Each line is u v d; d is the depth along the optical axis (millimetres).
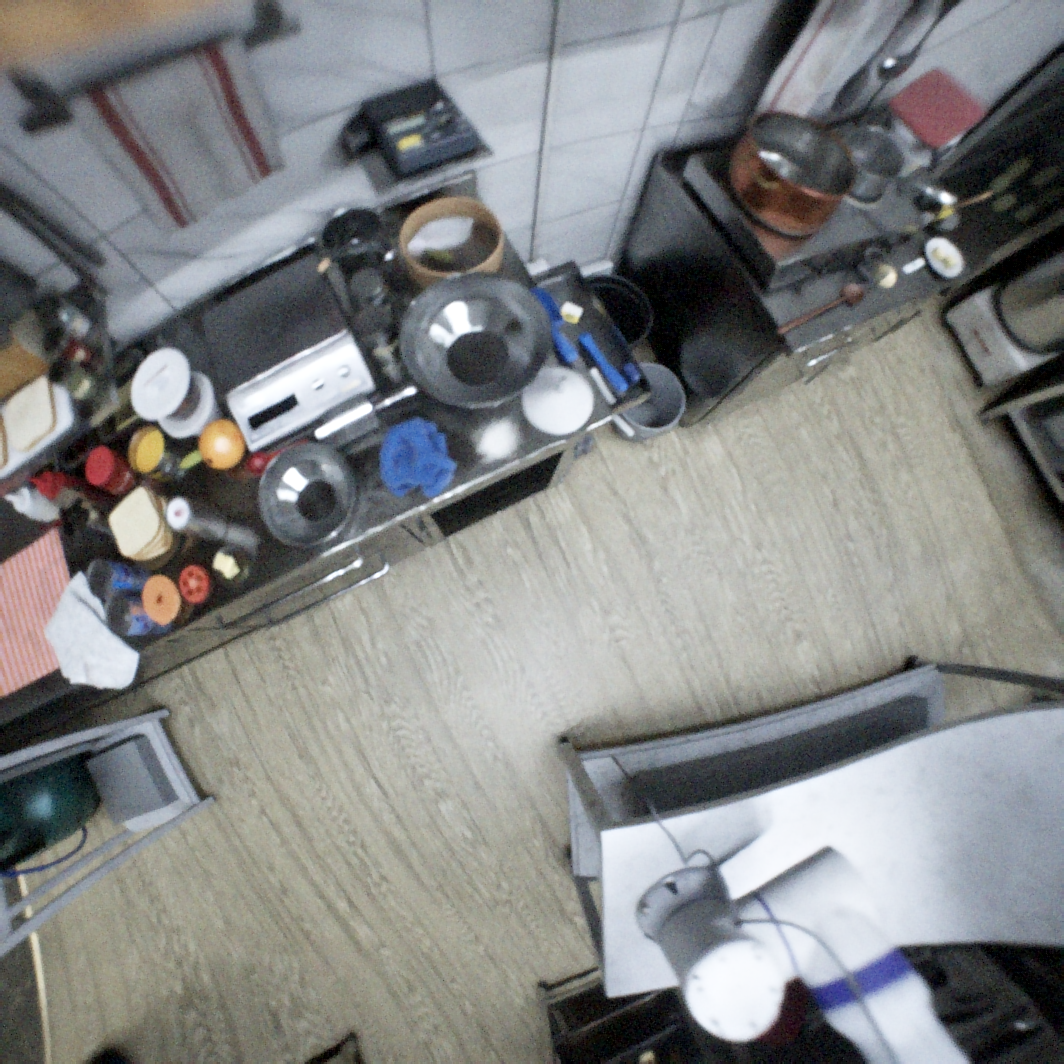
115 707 1724
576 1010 1566
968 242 1170
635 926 907
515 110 879
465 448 994
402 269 1047
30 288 674
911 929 897
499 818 1701
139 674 1379
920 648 1782
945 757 954
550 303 1015
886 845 925
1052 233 1655
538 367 945
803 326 1107
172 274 866
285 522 950
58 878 1207
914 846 923
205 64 496
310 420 979
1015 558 1839
